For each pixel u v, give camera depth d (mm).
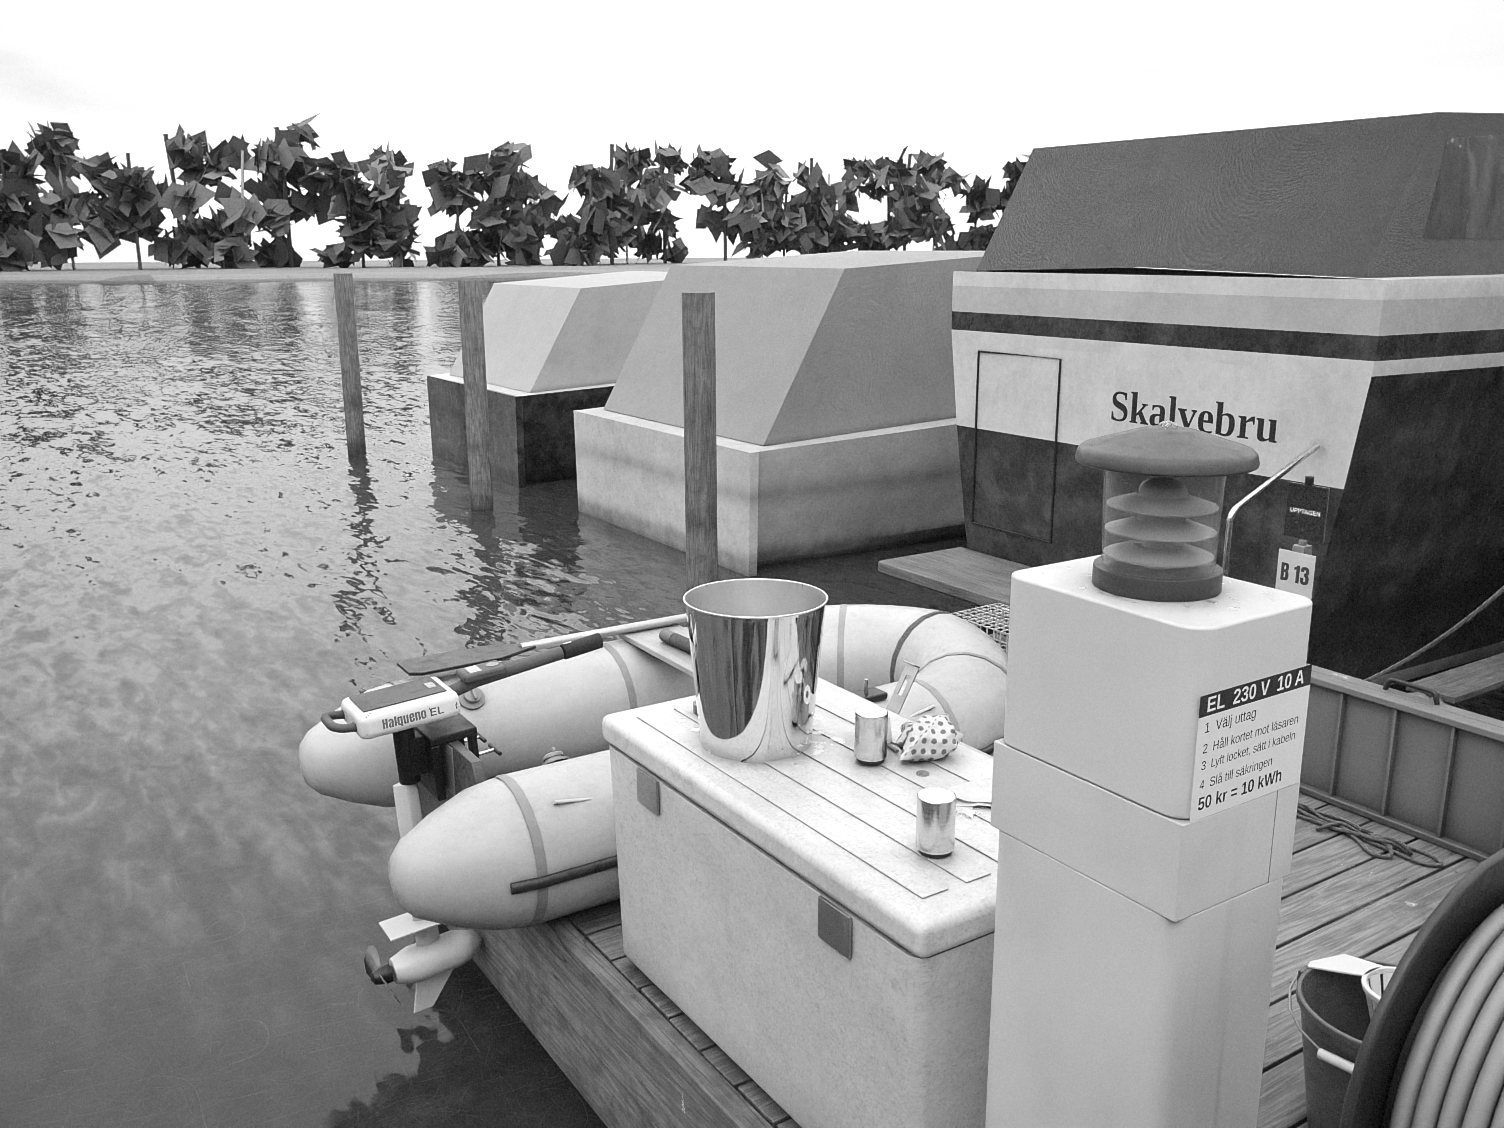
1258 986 1558
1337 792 3460
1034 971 1641
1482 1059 1091
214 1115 2909
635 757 2459
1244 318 4964
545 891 2709
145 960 3543
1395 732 3282
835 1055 2013
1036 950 1633
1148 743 1429
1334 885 3019
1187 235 5303
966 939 1817
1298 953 2731
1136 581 1465
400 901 2682
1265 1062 2366
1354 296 4574
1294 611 1438
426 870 2644
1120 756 1467
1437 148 4674
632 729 2490
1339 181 4836
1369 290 4524
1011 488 6171
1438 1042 1116
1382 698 3288
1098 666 1477
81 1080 3033
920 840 1954
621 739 2500
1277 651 1436
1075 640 1502
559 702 3526
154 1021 3263
